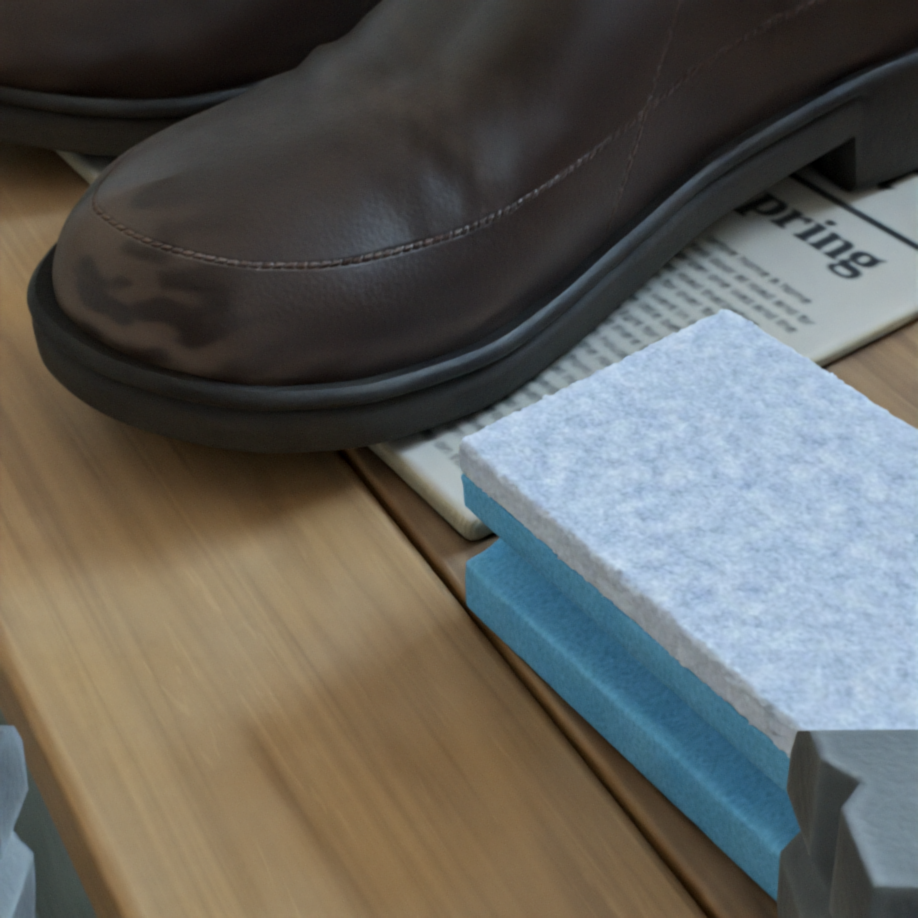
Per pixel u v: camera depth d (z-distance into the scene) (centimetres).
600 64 37.6
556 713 32.6
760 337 33.7
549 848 30.1
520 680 33.7
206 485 37.7
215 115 38.7
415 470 36.9
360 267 35.6
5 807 9.5
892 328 41.3
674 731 30.1
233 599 34.9
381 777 31.3
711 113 40.9
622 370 33.0
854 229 44.0
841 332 40.7
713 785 29.2
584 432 31.6
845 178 44.8
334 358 35.6
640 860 29.8
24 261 44.7
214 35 45.7
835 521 29.6
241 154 36.6
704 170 41.2
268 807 30.9
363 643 33.9
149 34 45.1
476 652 33.7
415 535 36.5
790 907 10.1
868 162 44.3
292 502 37.2
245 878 29.7
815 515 29.7
